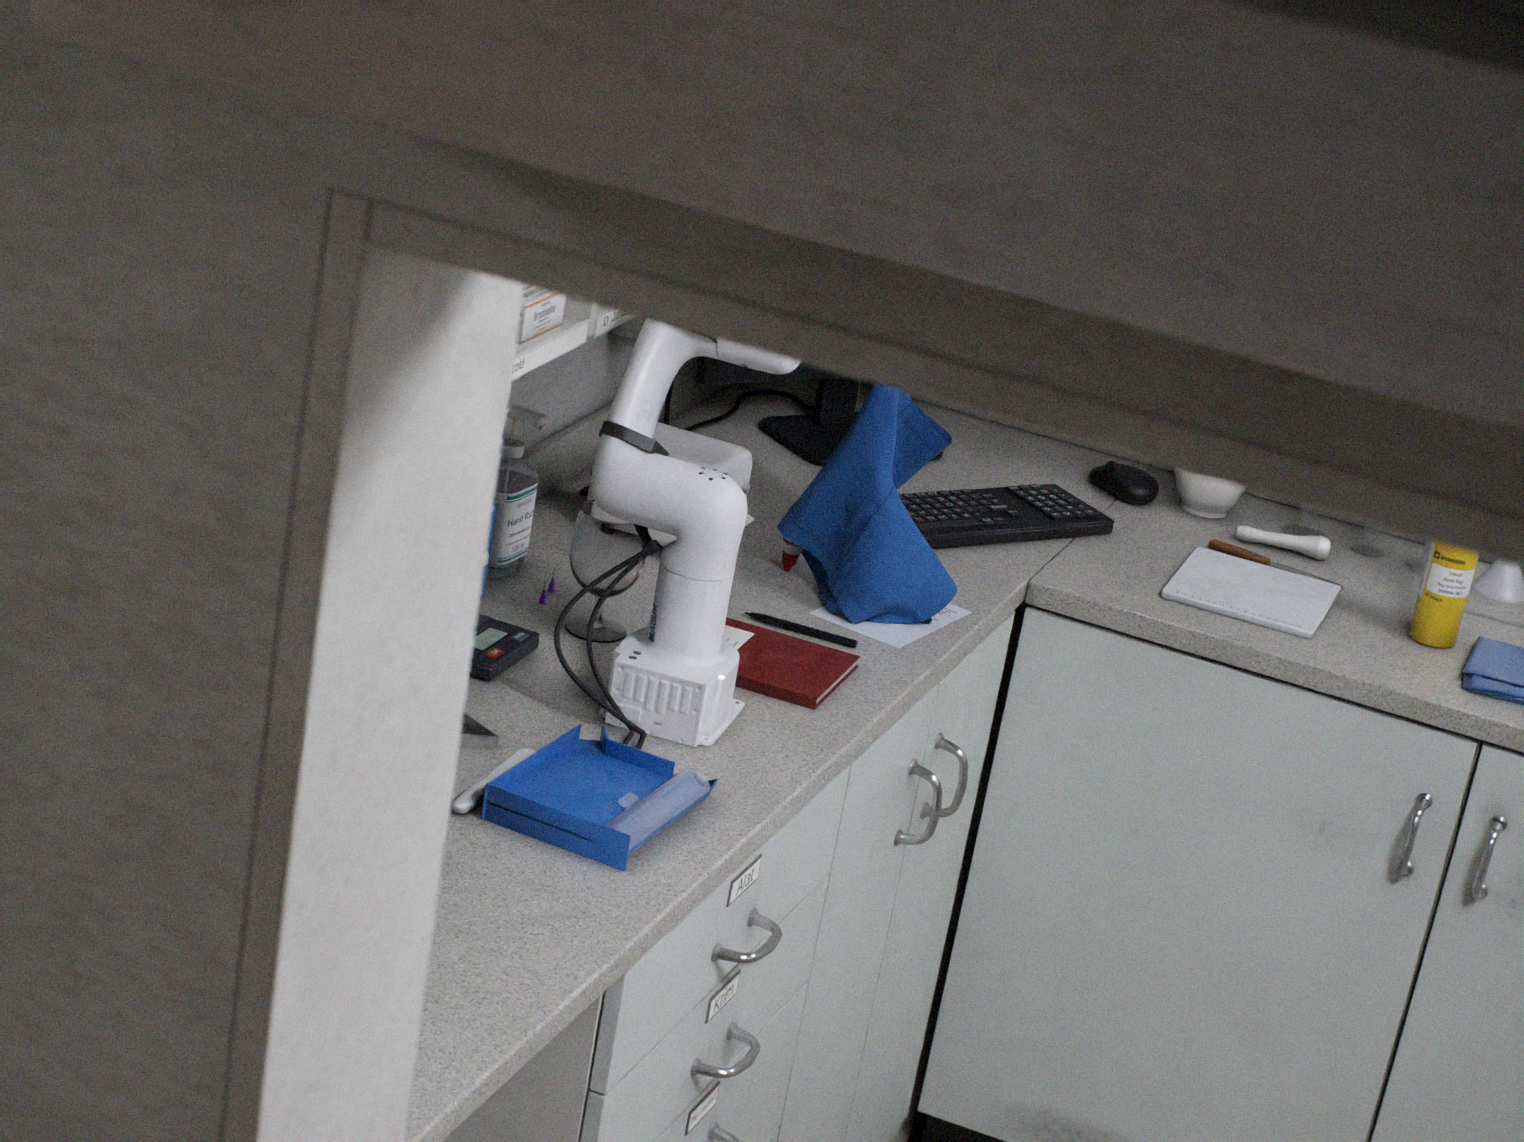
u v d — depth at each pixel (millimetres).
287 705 1023
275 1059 1076
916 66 802
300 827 1042
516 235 943
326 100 868
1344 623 4158
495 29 843
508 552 3836
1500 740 3939
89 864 1074
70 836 1073
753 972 3488
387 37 856
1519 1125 4080
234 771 1039
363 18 857
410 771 1113
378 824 1100
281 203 971
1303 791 4061
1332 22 763
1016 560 4179
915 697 3772
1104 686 4124
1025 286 808
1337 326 780
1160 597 4139
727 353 3502
